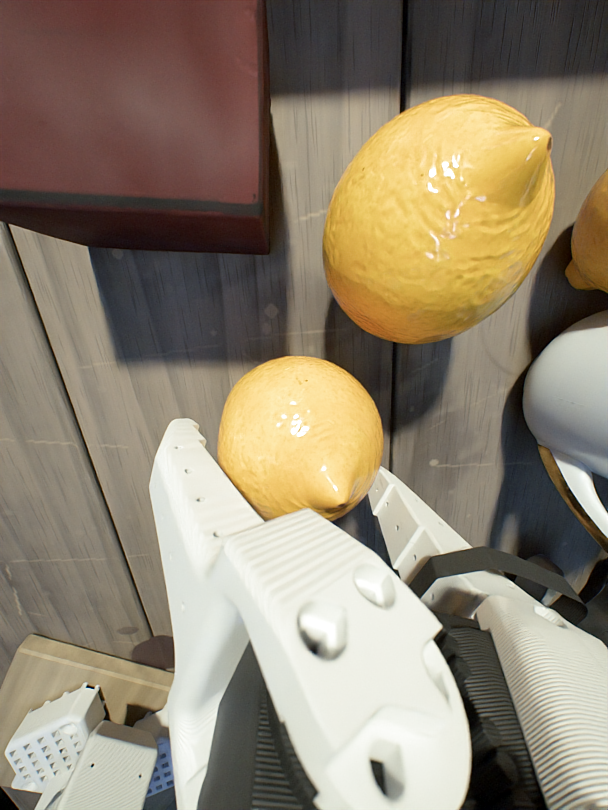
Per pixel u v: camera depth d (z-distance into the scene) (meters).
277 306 0.127
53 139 0.064
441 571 0.063
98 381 0.132
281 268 0.122
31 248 0.114
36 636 0.177
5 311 0.120
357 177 0.067
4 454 0.140
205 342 0.130
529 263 0.068
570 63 0.106
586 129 0.113
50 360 0.129
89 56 0.060
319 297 0.127
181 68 0.062
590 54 0.106
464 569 0.061
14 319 0.122
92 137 0.065
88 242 0.105
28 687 0.179
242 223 0.076
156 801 0.232
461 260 0.062
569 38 0.104
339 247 0.075
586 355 0.107
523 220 0.059
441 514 0.170
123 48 0.060
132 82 0.062
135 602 0.177
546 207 0.061
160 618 0.182
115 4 0.058
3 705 0.183
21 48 0.059
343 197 0.071
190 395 0.137
